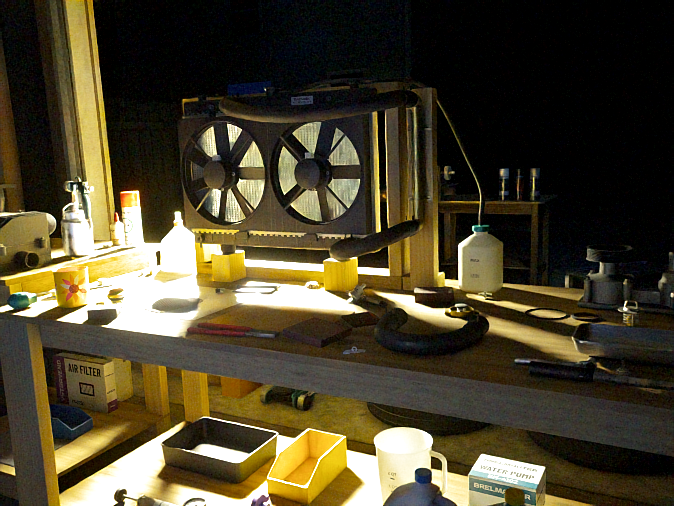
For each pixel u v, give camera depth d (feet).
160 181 28.163
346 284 5.861
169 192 28.690
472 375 3.716
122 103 26.091
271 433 7.002
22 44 10.083
